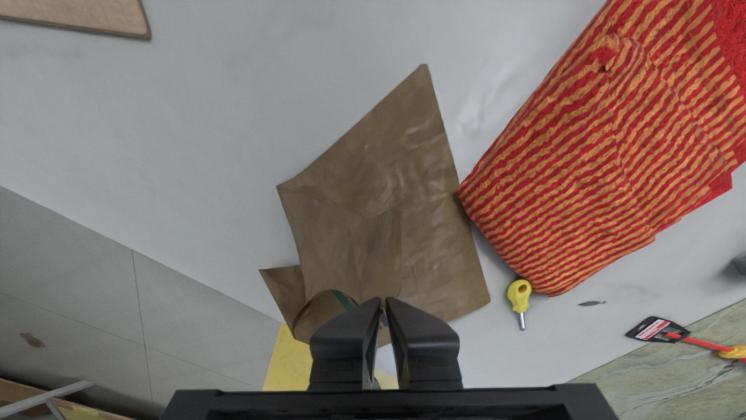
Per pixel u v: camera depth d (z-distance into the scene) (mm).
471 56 161
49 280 1001
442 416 89
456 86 171
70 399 1749
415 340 70
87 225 261
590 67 124
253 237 258
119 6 154
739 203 209
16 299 1089
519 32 153
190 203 238
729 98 146
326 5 151
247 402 68
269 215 241
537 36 154
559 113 141
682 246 236
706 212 215
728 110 150
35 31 166
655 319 294
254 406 67
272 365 500
